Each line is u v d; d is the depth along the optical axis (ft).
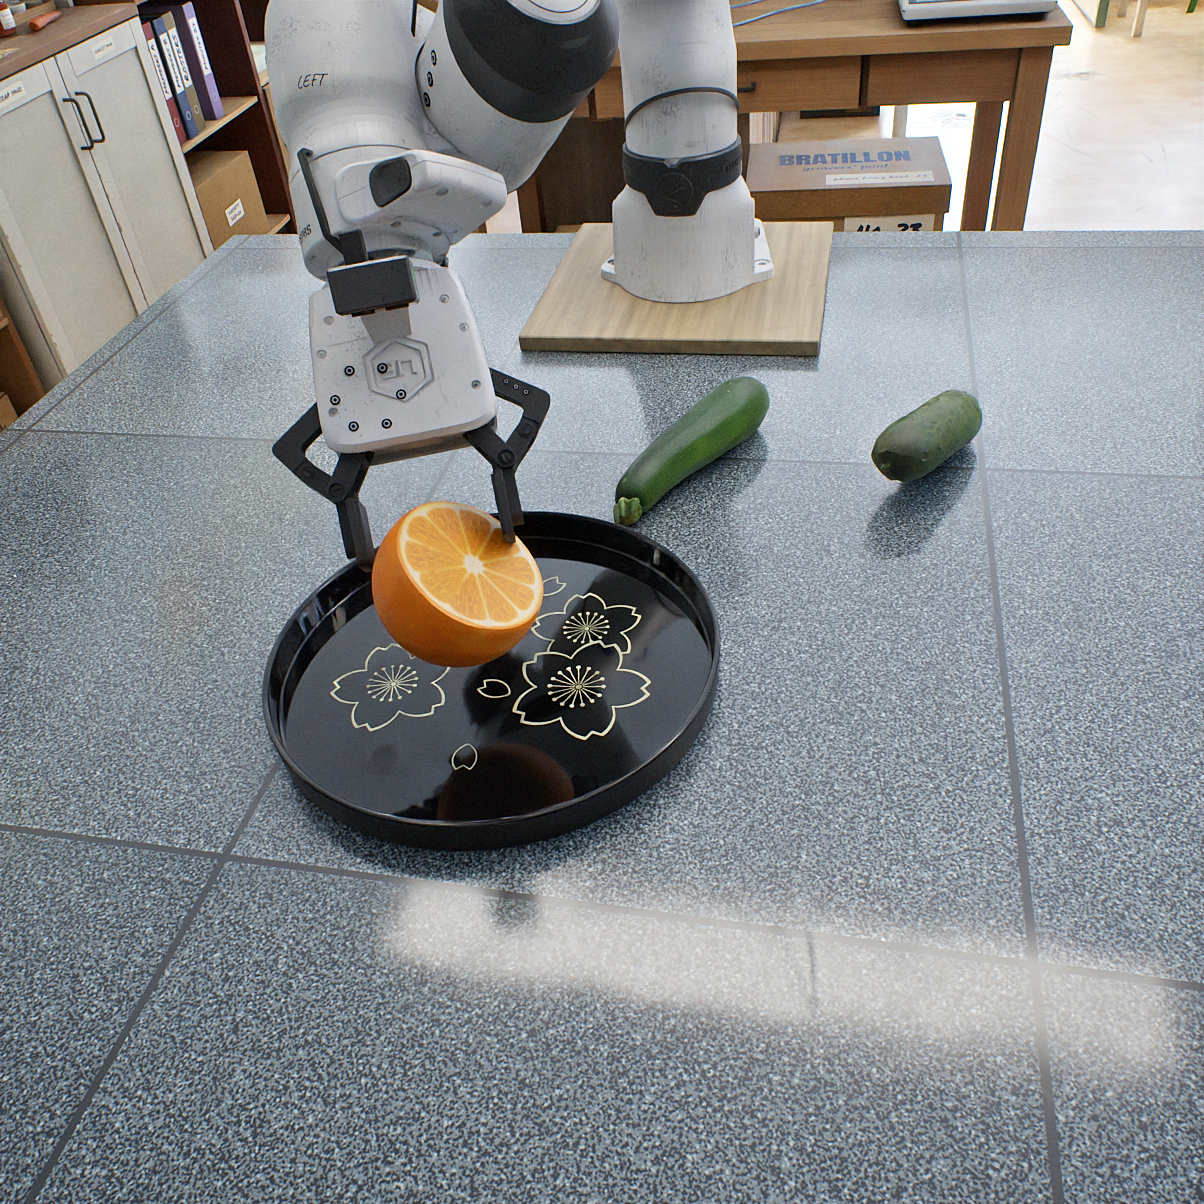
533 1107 1.643
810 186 7.240
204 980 1.862
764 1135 1.581
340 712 2.321
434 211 1.976
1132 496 2.687
